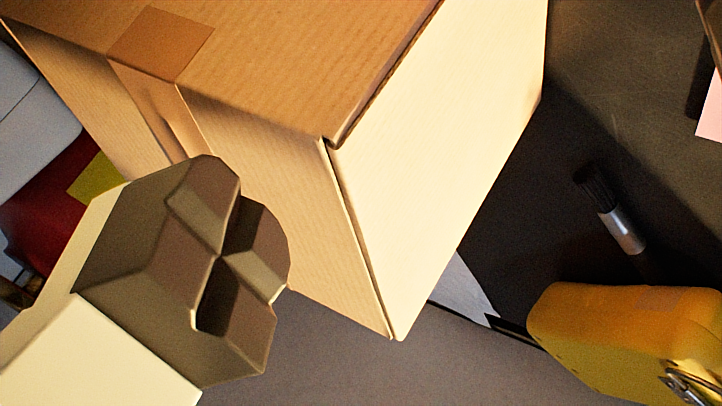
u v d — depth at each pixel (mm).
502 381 460
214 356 70
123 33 161
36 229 424
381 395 479
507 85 212
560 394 444
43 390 63
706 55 206
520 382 456
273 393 504
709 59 207
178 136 173
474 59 178
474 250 398
